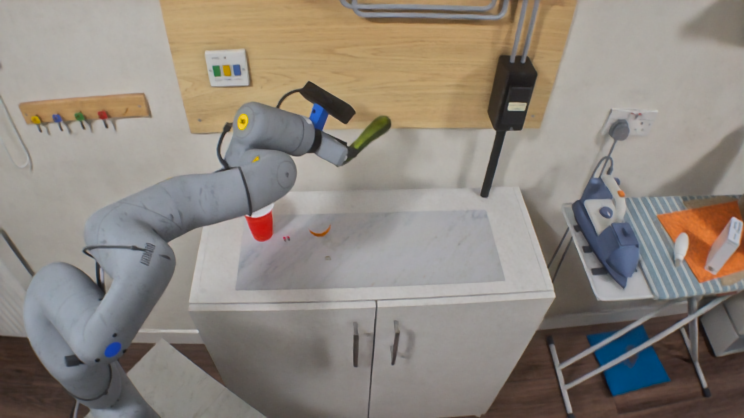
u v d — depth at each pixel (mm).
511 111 1083
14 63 993
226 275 1144
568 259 1686
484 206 1320
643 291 1144
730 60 1105
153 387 1118
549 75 1118
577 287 1828
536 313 1181
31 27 937
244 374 1328
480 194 1345
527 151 1306
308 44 1030
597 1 993
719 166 1392
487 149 1293
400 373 1373
